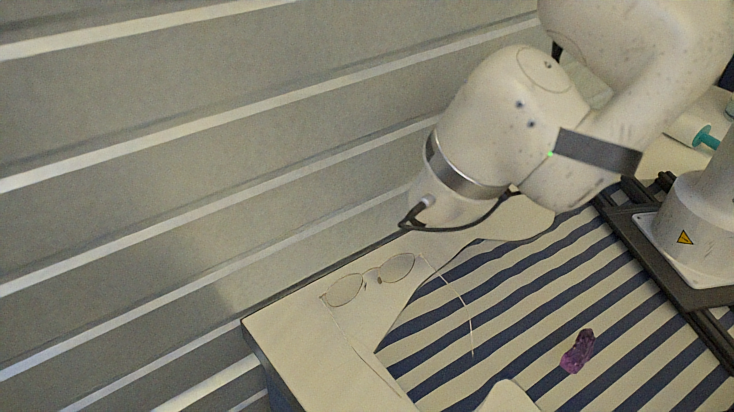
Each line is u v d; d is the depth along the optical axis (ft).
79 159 1.208
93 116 1.163
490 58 1.155
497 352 1.809
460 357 1.784
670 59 1.007
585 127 1.101
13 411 1.478
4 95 1.032
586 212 2.414
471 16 1.775
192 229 1.522
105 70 1.125
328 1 1.383
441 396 1.669
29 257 1.252
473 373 1.740
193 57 1.234
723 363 1.798
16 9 0.967
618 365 1.791
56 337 1.434
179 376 1.857
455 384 1.704
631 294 2.043
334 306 1.917
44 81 1.063
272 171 1.601
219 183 1.491
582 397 1.692
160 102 1.244
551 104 1.097
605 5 1.034
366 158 1.841
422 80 1.799
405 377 1.713
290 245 1.843
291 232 1.830
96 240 1.357
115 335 1.561
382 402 1.653
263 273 1.834
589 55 1.116
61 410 1.610
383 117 1.778
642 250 2.113
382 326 1.879
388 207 2.098
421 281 2.053
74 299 1.399
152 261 1.494
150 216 1.405
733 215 1.886
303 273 1.983
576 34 1.100
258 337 1.818
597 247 2.239
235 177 1.515
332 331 1.852
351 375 1.722
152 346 1.686
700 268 1.991
